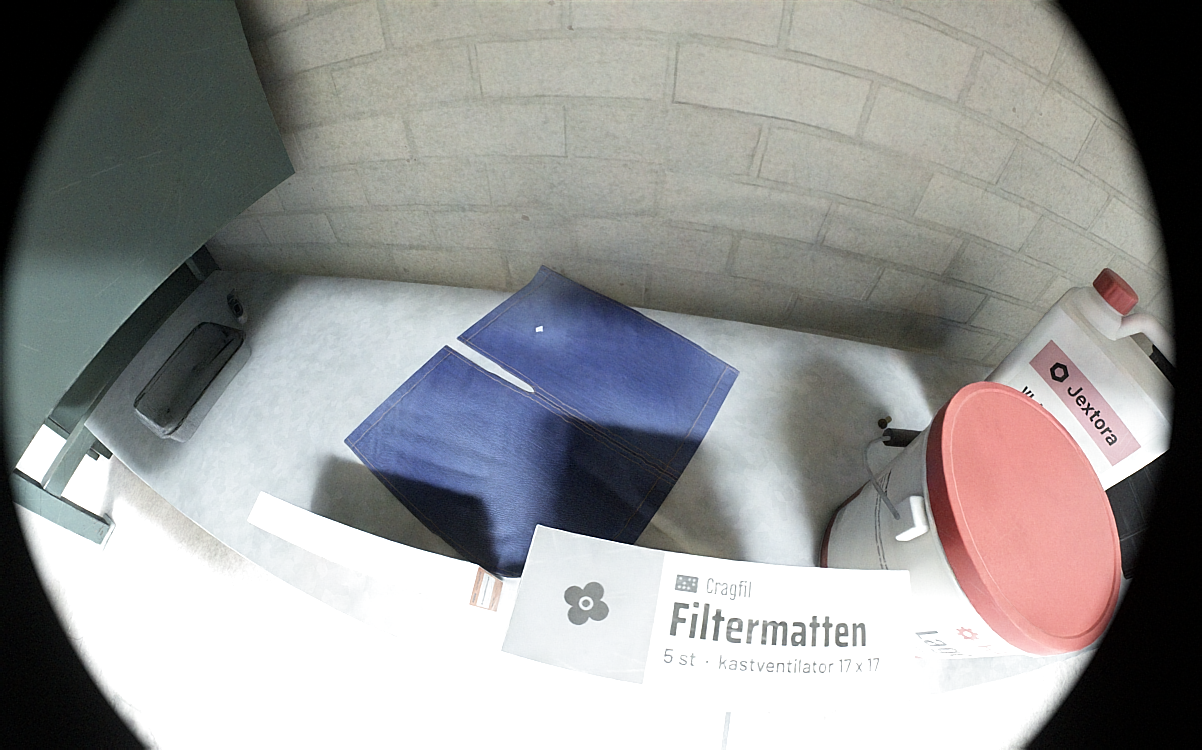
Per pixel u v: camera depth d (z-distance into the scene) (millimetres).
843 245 430
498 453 389
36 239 124
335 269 657
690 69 325
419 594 294
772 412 419
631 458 385
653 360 469
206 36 218
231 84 272
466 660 259
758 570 147
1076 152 217
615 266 542
